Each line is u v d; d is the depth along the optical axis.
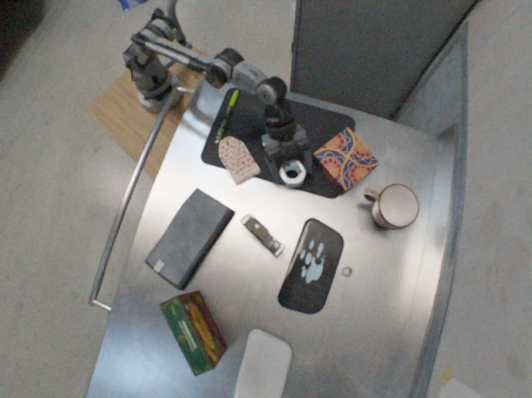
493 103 0.425
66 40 1.902
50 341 1.344
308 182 0.594
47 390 1.280
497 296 0.316
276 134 0.489
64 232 1.503
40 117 1.720
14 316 1.382
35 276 1.439
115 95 0.888
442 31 0.645
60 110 1.725
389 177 0.597
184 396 0.494
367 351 0.509
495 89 0.426
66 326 1.365
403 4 0.615
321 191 0.589
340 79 0.997
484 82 0.464
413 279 0.541
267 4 1.899
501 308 0.304
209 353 0.410
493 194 0.380
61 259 1.463
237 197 0.594
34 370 1.307
